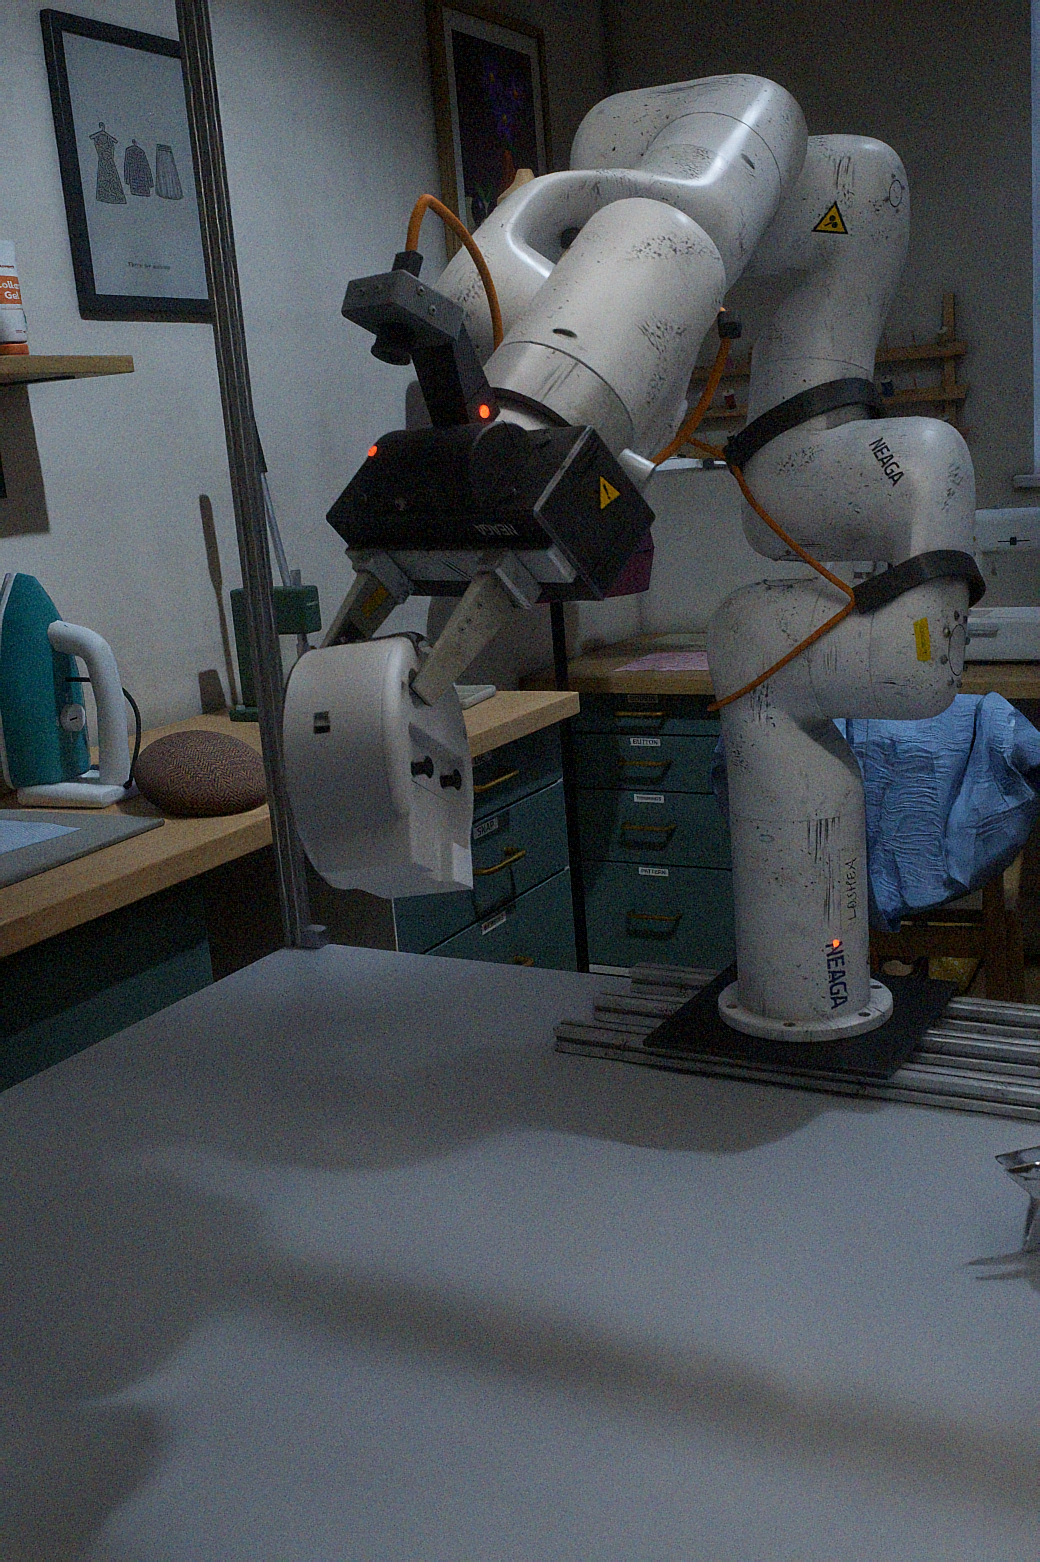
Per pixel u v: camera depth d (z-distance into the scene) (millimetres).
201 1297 878
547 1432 736
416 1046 1214
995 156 3319
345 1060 1197
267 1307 862
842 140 1020
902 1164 965
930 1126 1012
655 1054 1140
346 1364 803
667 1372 774
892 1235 884
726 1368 774
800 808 1073
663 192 844
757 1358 780
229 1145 1067
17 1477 734
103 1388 799
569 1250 896
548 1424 742
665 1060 1134
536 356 674
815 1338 793
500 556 631
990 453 3461
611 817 3441
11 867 1614
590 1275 868
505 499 627
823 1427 723
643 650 3660
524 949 2409
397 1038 1233
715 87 928
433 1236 924
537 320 688
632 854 3437
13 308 1988
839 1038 1094
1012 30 3249
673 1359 785
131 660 2381
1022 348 3380
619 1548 656
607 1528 669
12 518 2168
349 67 2803
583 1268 876
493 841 2314
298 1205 975
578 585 641
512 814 2361
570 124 3532
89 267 2251
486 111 3180
